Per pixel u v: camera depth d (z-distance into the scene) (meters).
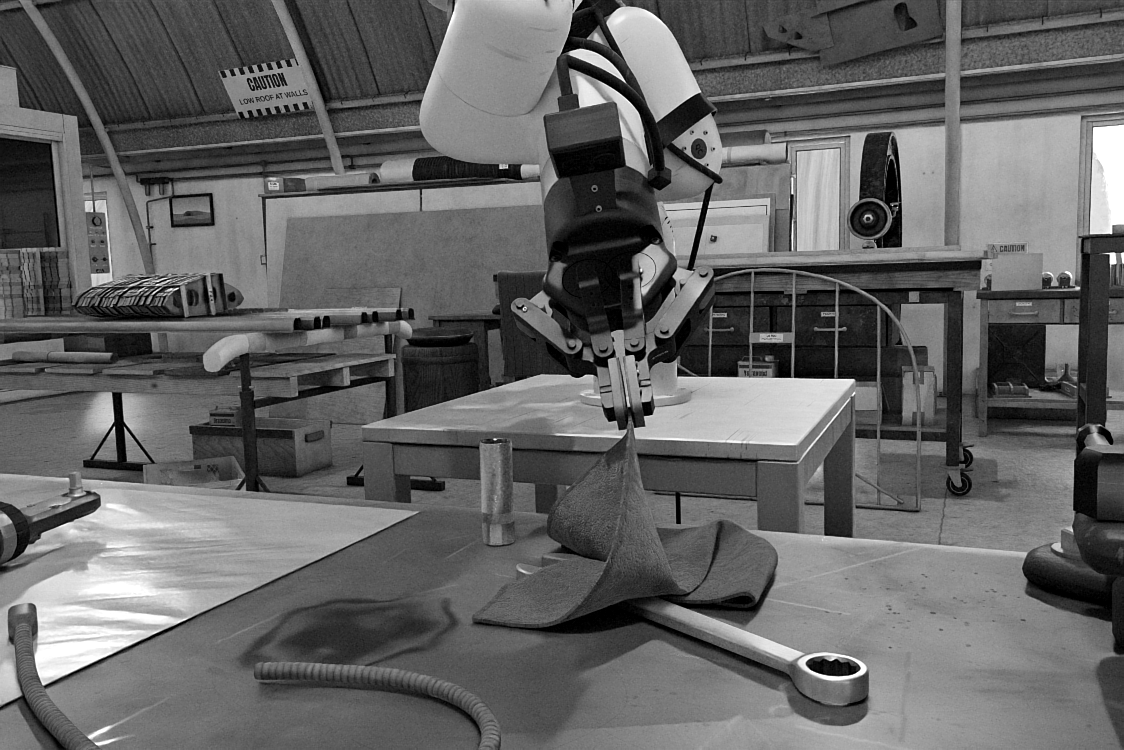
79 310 4.070
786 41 6.716
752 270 4.355
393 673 0.411
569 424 0.967
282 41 8.153
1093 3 6.113
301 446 5.022
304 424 5.295
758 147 6.133
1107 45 6.187
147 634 0.484
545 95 0.693
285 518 0.701
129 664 0.452
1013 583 0.524
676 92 0.978
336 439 6.063
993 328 6.082
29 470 5.399
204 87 8.717
